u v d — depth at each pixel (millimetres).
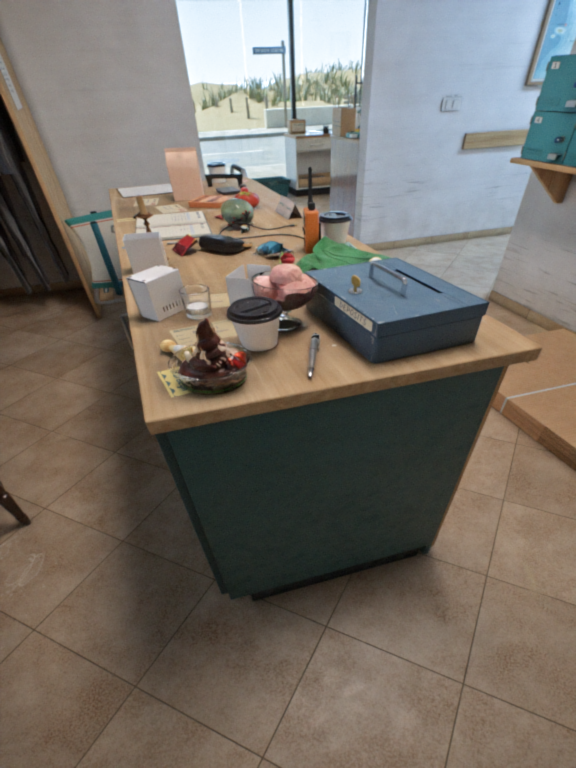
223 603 1238
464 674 1072
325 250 1120
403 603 1221
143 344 799
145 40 2377
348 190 3567
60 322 2756
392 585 1265
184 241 1239
